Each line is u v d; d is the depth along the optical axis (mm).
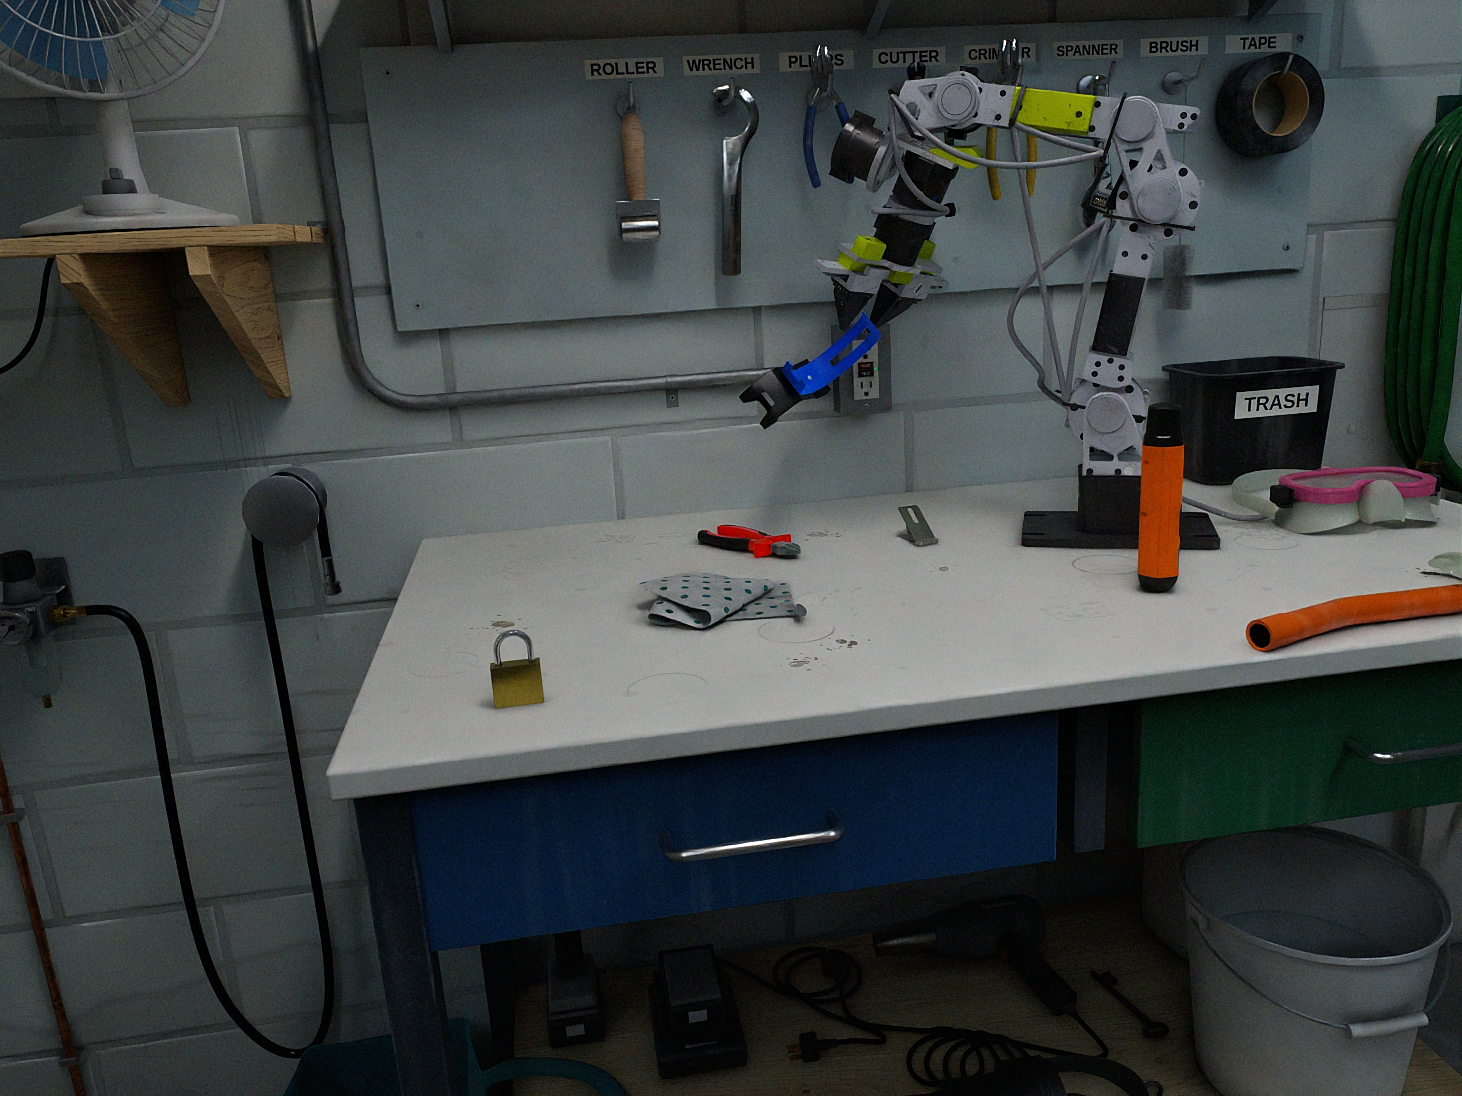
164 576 1455
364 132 1362
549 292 1427
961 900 1774
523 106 1368
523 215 1399
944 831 964
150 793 1523
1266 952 1246
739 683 944
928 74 1365
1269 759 999
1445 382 1540
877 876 964
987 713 902
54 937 1552
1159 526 1079
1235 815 1008
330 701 1531
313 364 1419
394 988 912
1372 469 1327
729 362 1503
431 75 1343
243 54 1321
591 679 972
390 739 876
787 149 1430
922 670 948
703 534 1373
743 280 1462
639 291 1444
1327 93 1543
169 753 1514
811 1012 1556
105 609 1397
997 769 957
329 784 829
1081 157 1157
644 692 937
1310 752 1004
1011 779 962
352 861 1594
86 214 1124
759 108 1412
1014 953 1588
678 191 1421
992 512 1444
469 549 1420
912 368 1546
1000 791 963
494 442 1481
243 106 1334
